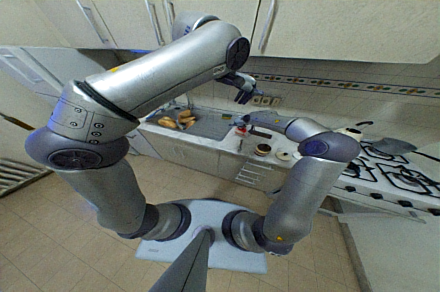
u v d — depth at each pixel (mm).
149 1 444
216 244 423
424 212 570
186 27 157
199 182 1395
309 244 973
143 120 987
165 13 472
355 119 801
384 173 621
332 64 621
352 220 1018
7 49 614
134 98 132
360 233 928
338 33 370
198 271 116
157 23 509
